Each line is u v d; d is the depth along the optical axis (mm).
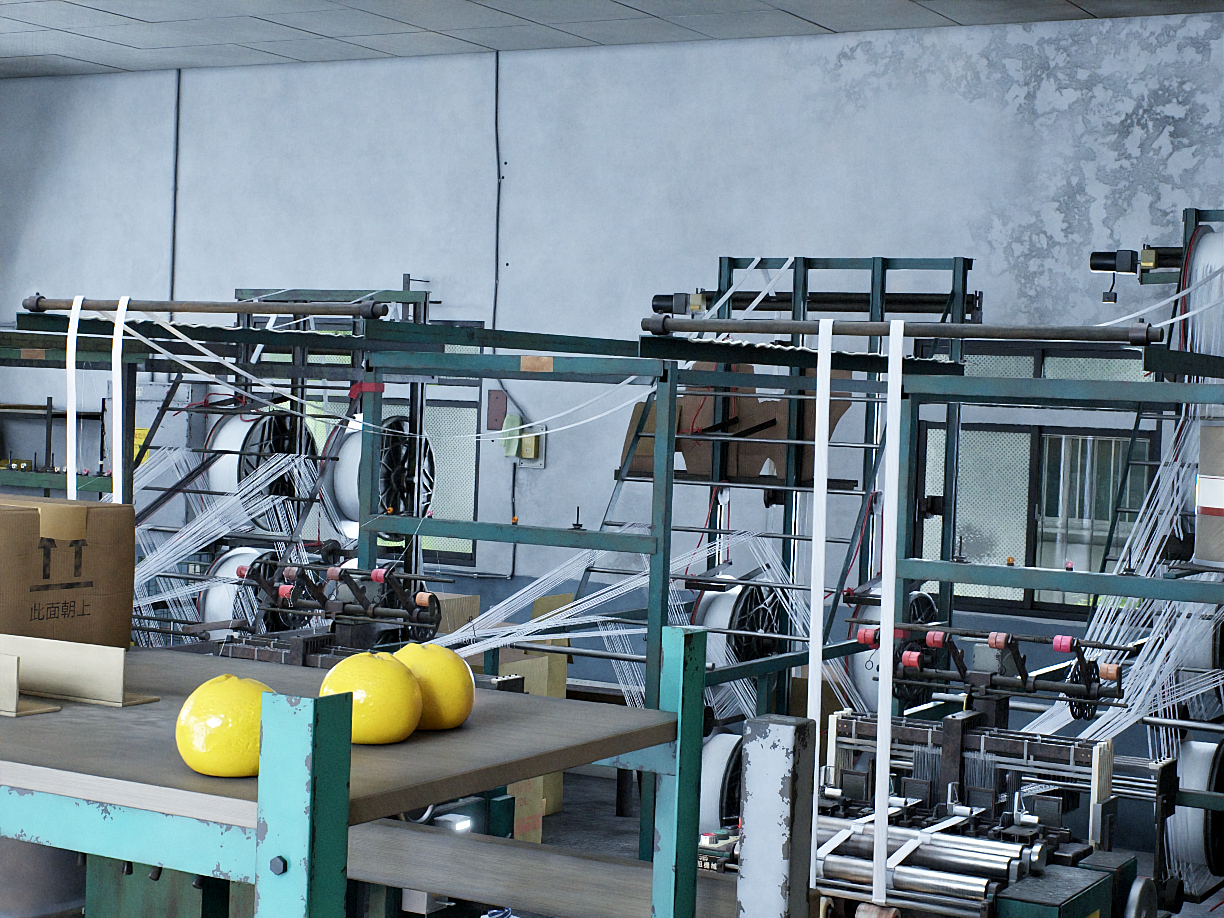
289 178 11066
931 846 3844
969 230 9216
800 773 1471
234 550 7964
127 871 4793
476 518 10527
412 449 7636
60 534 1630
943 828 3957
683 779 1470
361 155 10834
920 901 3762
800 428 7566
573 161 10208
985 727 4263
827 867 3809
